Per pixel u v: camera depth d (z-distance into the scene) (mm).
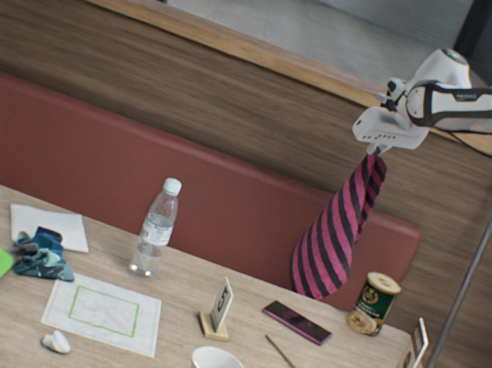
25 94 2248
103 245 1813
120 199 2333
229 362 1379
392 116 1955
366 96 2262
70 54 2286
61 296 1562
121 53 2278
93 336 1481
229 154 2357
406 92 1887
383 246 2339
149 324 1587
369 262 2357
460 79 1808
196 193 2316
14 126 2279
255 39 2355
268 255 2366
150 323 1591
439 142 2314
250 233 2347
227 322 1704
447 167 2336
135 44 2268
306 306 1901
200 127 2336
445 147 2318
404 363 1672
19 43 2282
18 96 2251
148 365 1463
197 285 1804
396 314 2494
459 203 2369
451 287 2456
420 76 1856
